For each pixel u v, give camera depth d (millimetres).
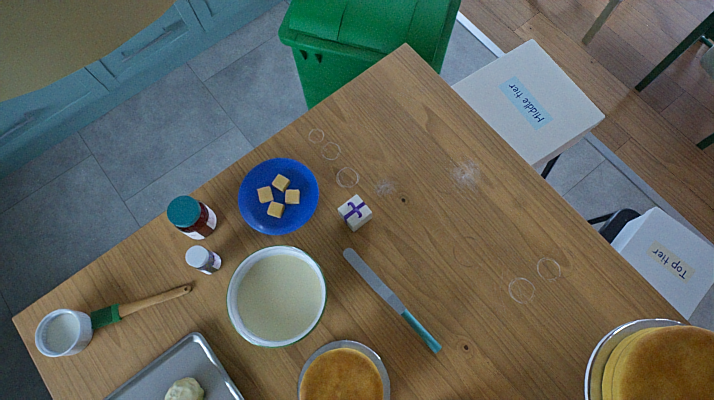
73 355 893
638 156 1983
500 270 929
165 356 876
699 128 2020
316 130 1043
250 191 987
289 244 957
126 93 2099
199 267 901
